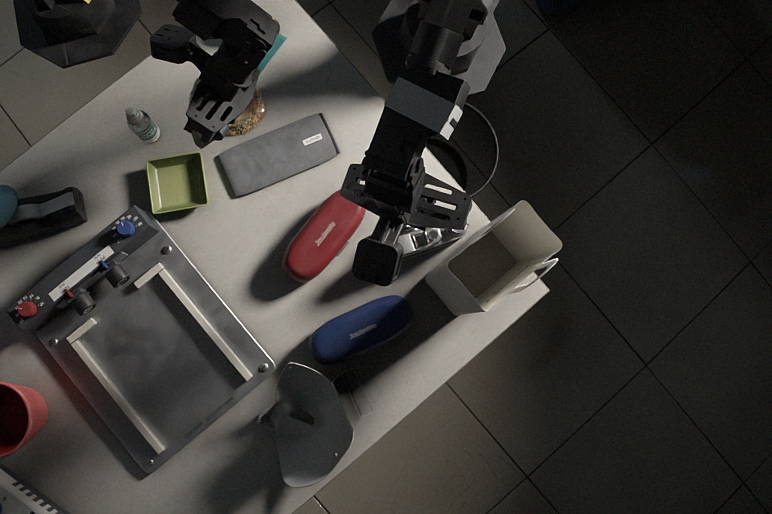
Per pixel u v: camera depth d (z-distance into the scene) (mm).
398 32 1035
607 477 1726
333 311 979
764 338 1814
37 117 1723
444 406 1715
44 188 966
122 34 997
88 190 971
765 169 1884
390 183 680
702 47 1918
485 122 1528
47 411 919
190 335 947
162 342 942
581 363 1760
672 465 1745
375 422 963
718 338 1803
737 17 1944
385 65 1026
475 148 1661
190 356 943
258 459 941
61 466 915
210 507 927
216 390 940
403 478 1682
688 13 1930
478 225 1014
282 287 977
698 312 1807
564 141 1839
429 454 1696
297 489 940
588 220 1815
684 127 1877
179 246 972
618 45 1894
